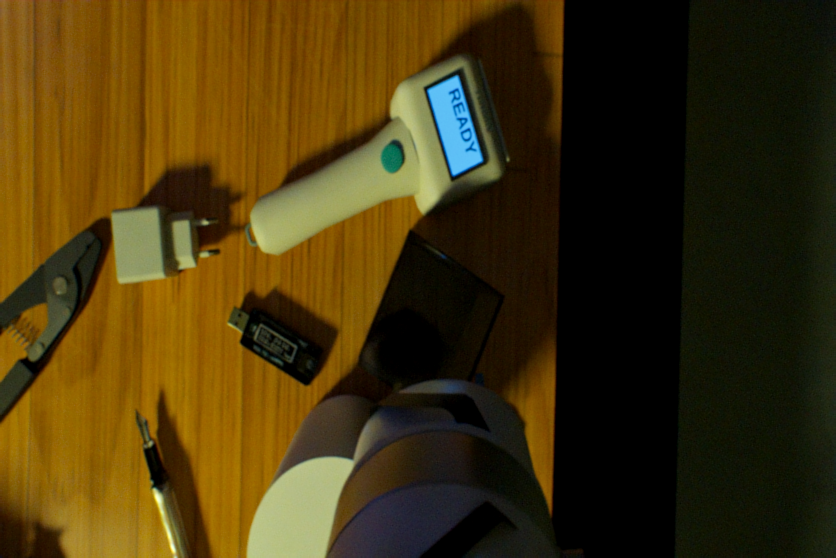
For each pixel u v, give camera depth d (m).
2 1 0.366
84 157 0.372
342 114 0.392
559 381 1.384
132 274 0.351
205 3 0.380
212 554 0.385
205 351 0.383
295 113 0.388
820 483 1.474
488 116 0.354
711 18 1.423
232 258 0.384
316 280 0.391
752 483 1.452
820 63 1.459
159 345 0.379
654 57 1.404
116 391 0.376
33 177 0.369
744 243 1.441
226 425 0.385
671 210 1.414
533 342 0.410
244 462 0.387
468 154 0.353
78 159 0.372
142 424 0.368
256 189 0.385
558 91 0.410
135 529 0.379
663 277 1.413
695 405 1.431
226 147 0.383
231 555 0.386
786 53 1.448
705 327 1.431
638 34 1.398
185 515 0.382
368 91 0.394
